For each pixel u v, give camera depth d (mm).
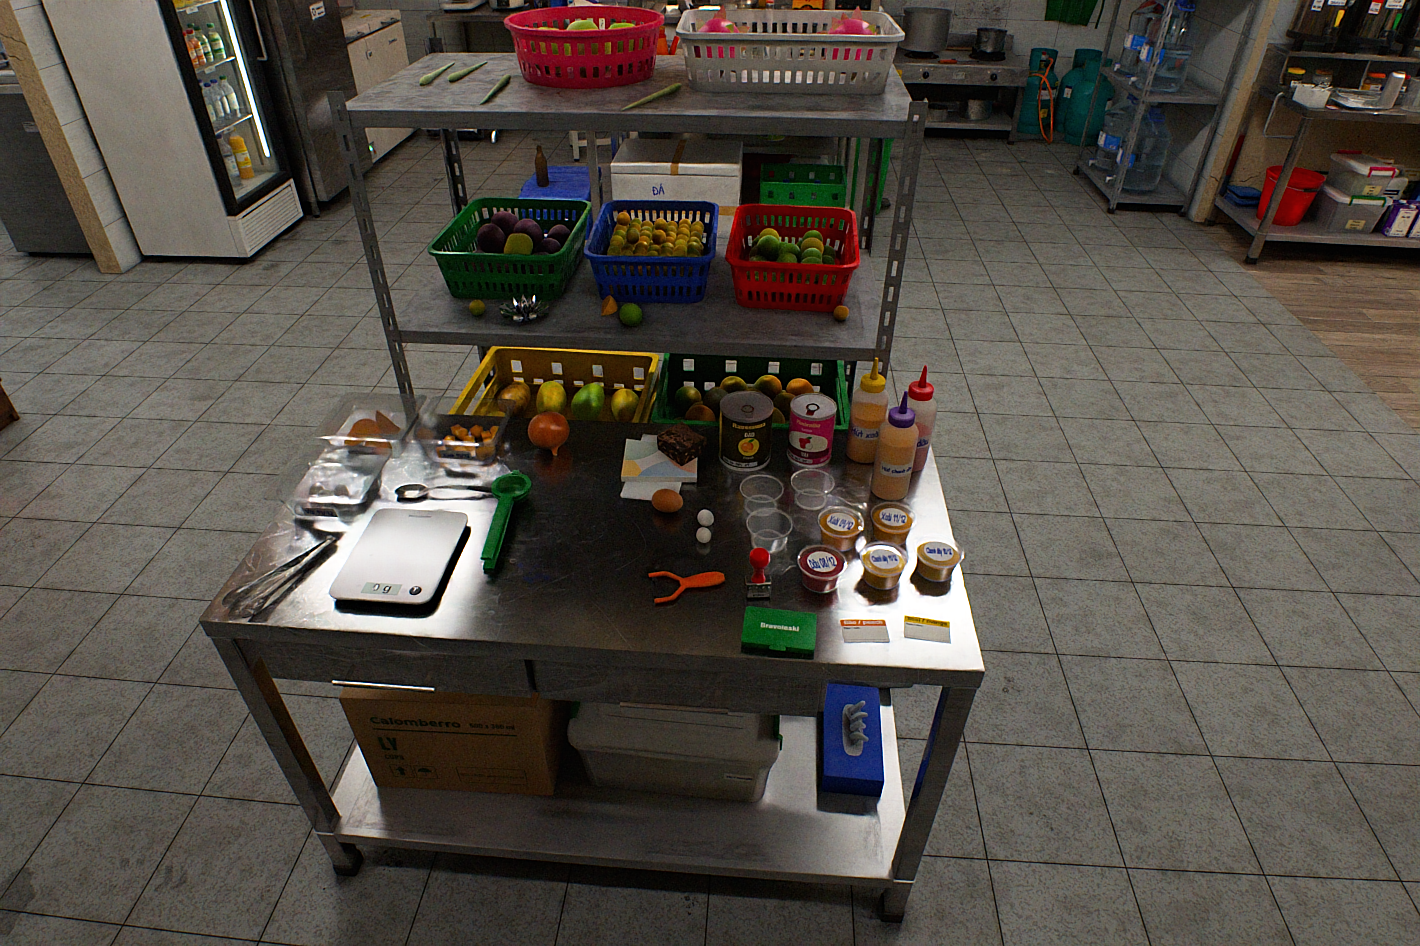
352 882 1737
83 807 1863
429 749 1638
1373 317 3885
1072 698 2123
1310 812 1860
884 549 1341
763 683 1257
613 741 1607
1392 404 3262
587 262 1911
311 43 4487
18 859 1759
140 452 2978
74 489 2804
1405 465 2932
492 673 1295
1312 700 2111
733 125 1361
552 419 1581
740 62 1446
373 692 1562
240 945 1629
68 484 2826
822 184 3975
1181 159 5031
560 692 1310
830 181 4271
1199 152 4816
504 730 1587
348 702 1557
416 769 1683
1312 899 1701
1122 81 4838
